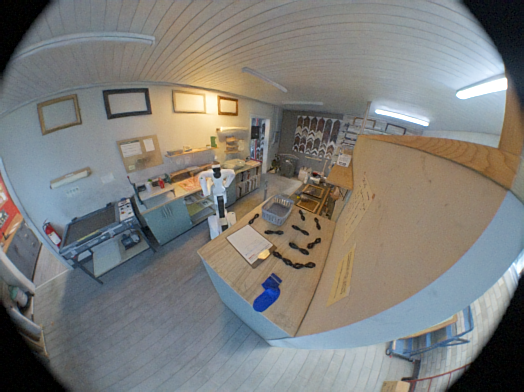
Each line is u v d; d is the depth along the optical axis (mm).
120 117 1344
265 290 575
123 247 1629
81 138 1024
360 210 505
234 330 1105
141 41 508
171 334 948
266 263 724
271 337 719
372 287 181
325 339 247
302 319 457
